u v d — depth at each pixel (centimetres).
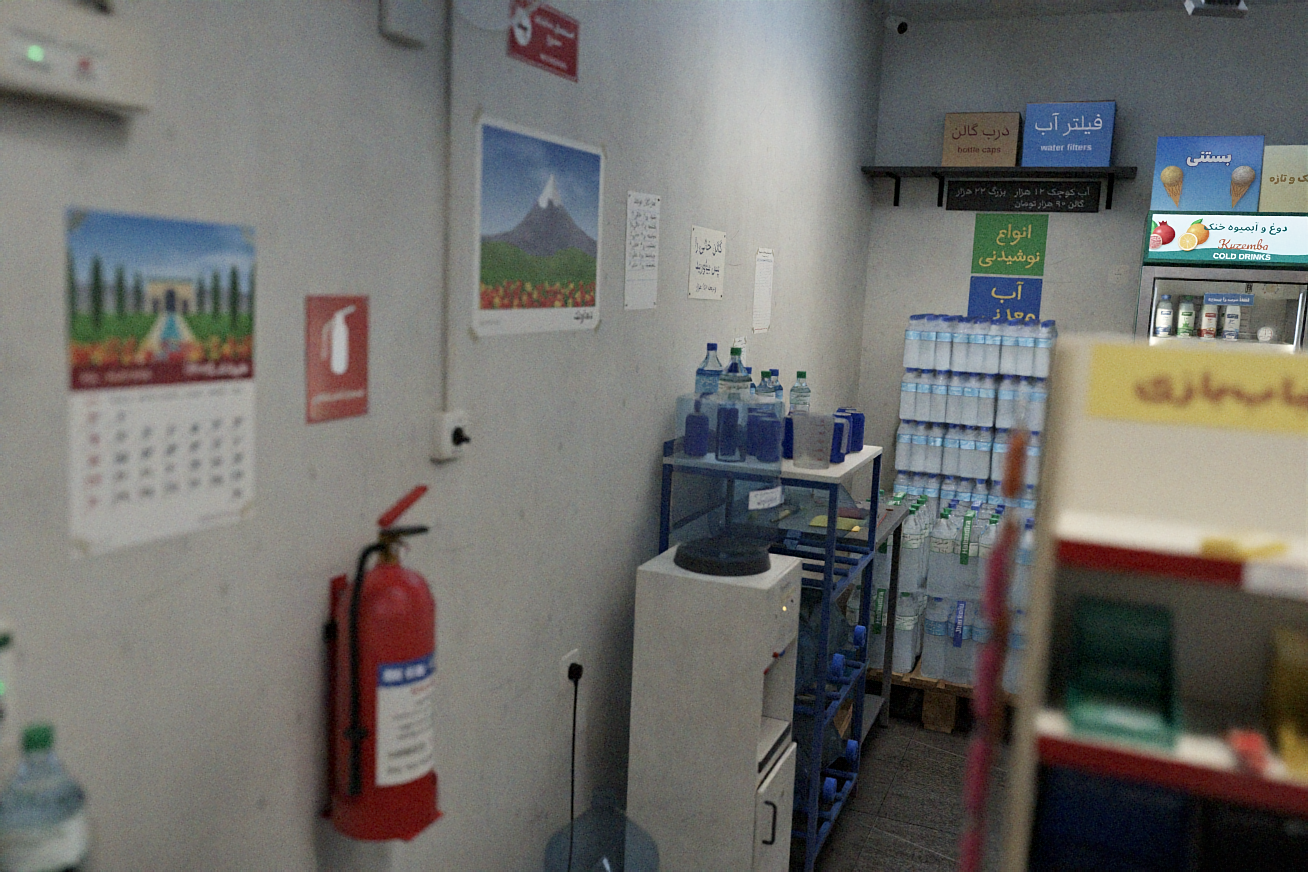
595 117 247.5
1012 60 499.0
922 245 523.9
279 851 170.7
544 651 249.0
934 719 405.6
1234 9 287.9
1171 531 109.5
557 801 263.1
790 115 389.5
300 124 159.7
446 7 190.5
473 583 217.1
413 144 185.3
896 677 409.5
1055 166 469.4
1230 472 110.5
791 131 392.6
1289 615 109.9
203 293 145.5
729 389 291.9
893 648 402.7
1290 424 107.9
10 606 124.0
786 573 261.3
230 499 153.5
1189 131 474.4
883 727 405.8
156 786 146.3
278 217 157.3
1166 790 114.6
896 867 310.1
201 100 142.4
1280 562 95.4
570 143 237.2
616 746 294.3
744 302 360.9
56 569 129.0
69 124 125.1
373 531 185.1
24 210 121.0
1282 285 425.6
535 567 241.0
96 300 130.3
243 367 153.4
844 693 318.0
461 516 210.6
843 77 455.3
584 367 254.3
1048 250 502.1
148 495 140.2
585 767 276.6
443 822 215.2
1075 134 467.0
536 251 227.7
